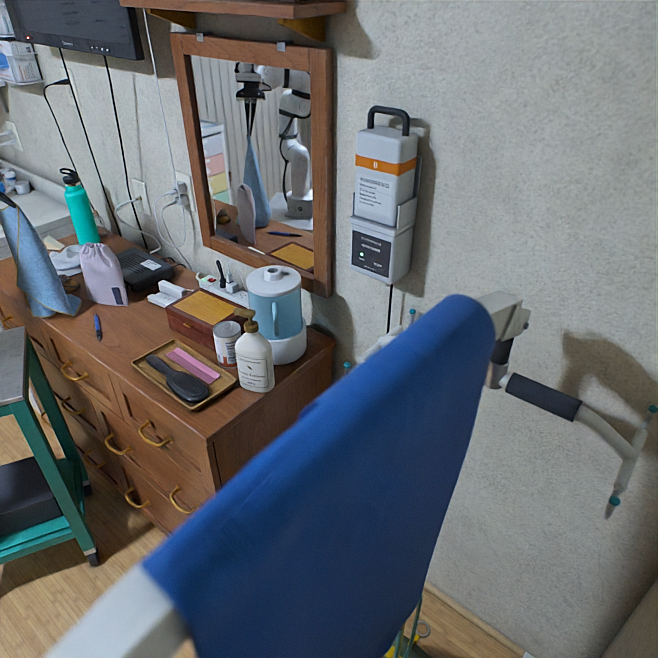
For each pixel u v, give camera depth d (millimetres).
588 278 905
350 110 1059
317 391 1446
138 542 1847
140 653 343
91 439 1824
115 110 1488
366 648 806
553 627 1403
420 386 548
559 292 951
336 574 578
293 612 505
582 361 985
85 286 1634
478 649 1556
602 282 893
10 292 1606
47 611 1652
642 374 922
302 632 553
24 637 1589
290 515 420
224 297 1538
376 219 1048
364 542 600
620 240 843
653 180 775
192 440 1180
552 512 1212
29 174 2175
